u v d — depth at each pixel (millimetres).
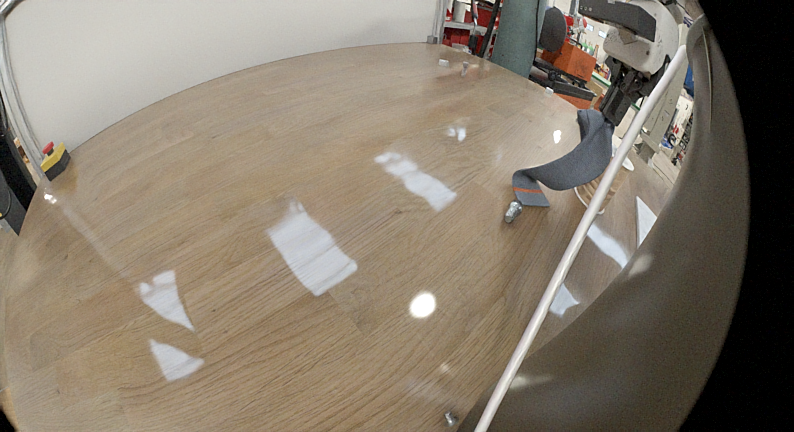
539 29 769
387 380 151
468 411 127
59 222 229
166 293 188
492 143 374
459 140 372
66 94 307
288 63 656
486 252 228
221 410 125
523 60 900
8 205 370
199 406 124
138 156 344
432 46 935
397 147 349
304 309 191
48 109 278
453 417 120
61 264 180
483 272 213
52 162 294
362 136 367
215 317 179
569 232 242
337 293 202
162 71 488
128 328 155
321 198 278
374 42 854
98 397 94
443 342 170
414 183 297
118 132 423
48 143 288
